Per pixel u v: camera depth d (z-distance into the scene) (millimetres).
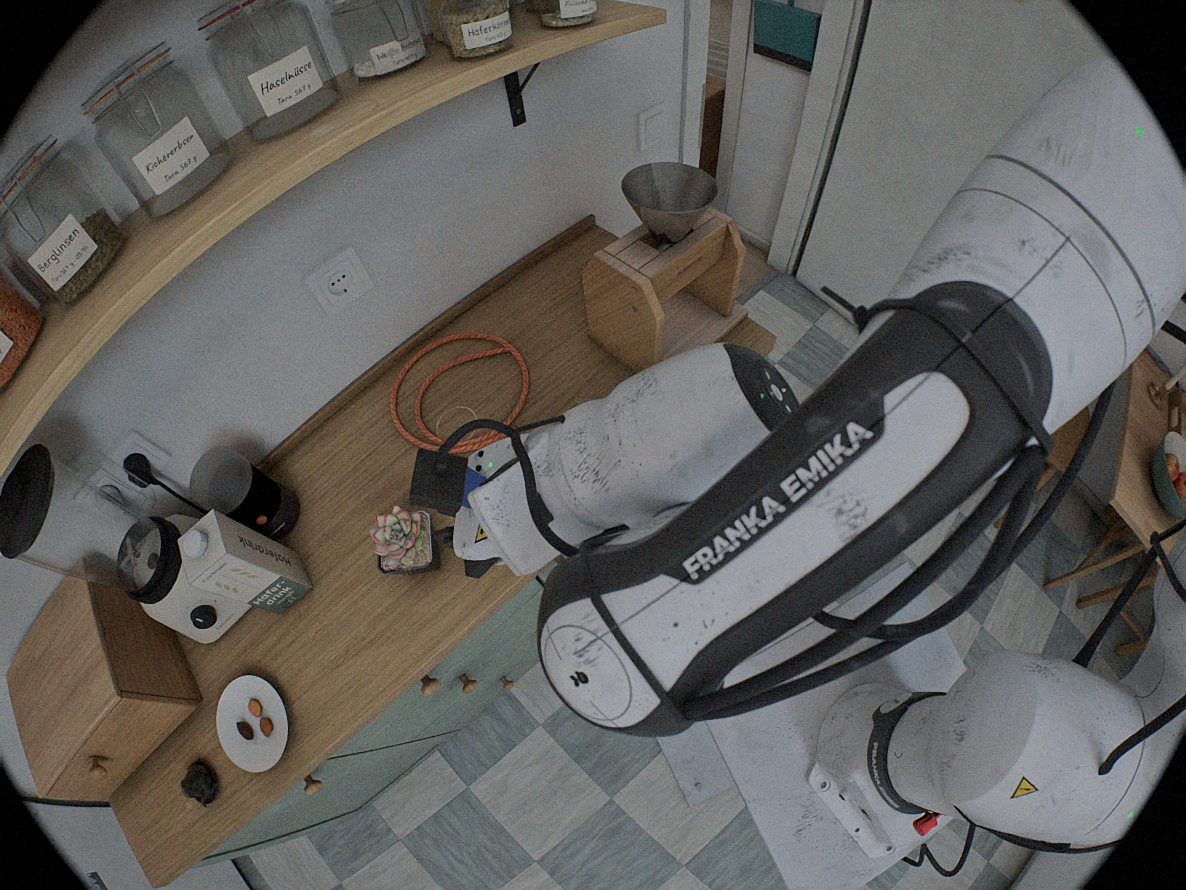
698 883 1034
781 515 149
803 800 436
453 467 374
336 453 718
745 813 1120
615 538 247
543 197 788
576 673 195
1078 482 1382
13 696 360
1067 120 94
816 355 1806
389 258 656
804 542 147
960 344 115
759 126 1636
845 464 136
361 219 579
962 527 117
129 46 220
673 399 243
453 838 1142
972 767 166
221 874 937
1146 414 770
